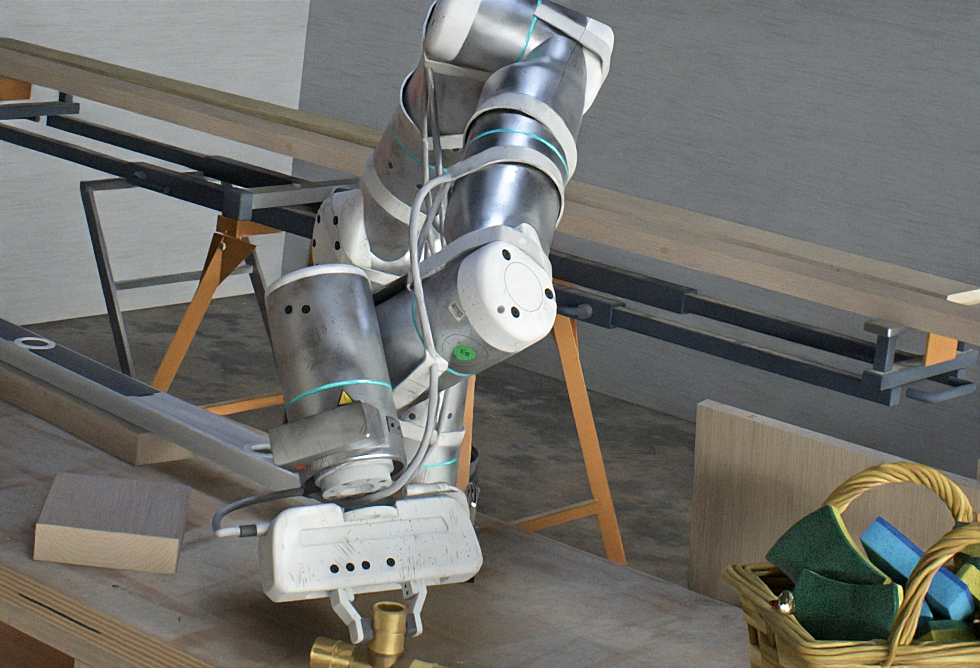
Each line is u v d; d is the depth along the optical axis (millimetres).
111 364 6571
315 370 2196
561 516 4578
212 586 2353
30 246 6838
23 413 2838
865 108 6330
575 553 2578
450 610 2365
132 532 2366
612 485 6018
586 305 4263
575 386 4652
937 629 1970
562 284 4618
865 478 2056
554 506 5799
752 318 4328
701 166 6655
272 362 6793
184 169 7261
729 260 4093
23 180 6781
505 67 2448
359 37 7436
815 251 4212
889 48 6283
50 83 5191
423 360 2223
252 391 6480
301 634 2256
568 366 4648
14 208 6771
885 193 6295
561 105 2415
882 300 3905
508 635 2316
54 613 2294
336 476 2173
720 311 4371
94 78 5161
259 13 7403
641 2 6775
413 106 2629
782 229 6494
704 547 2485
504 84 2425
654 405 6761
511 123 2376
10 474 2612
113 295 4922
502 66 2517
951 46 6170
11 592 2334
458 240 2268
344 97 7477
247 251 4765
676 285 4461
